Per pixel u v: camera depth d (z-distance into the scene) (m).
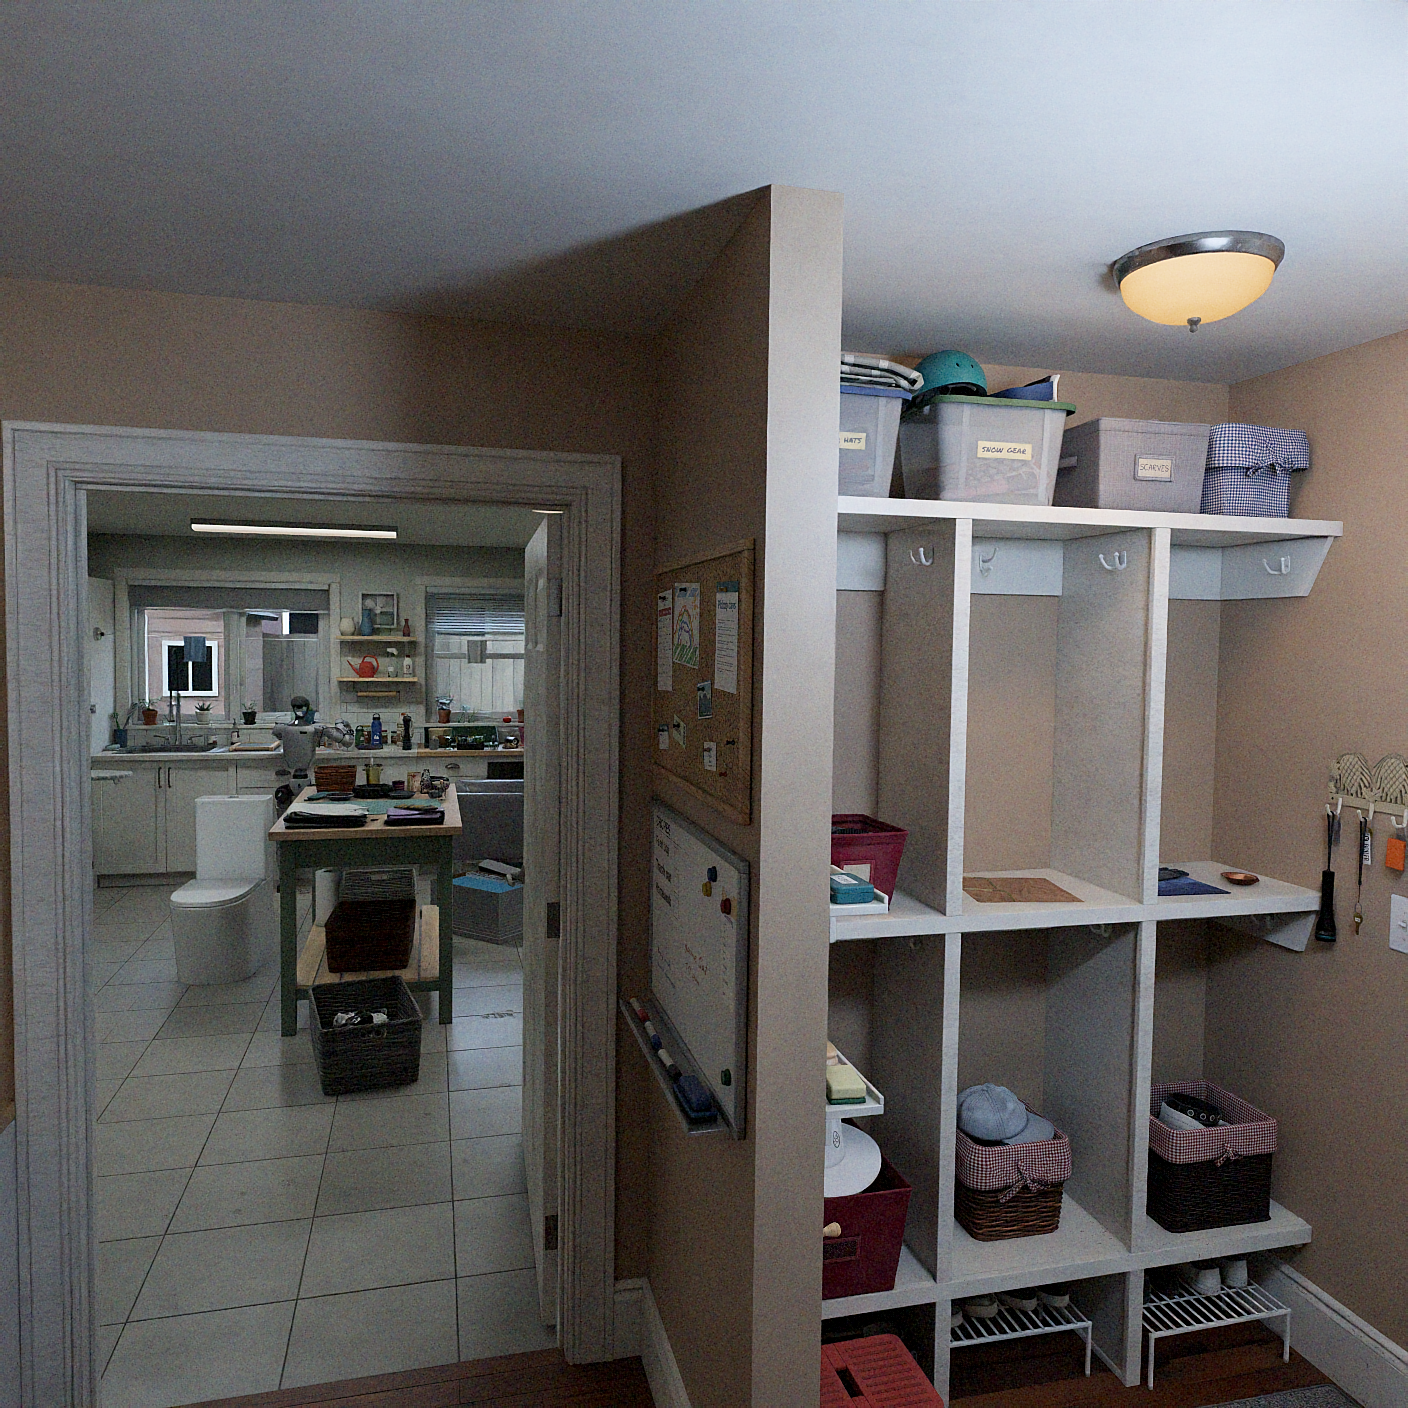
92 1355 2.314
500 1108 3.897
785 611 1.679
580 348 2.415
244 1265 2.906
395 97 1.390
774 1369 1.745
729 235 1.848
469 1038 4.571
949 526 2.294
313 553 7.919
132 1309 2.712
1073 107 1.392
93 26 1.237
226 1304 2.735
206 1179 3.361
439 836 4.683
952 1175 2.327
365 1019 4.172
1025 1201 2.510
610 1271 2.528
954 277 2.045
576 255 1.955
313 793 5.564
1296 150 1.504
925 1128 2.405
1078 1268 2.422
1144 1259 2.466
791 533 1.675
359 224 1.821
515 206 1.736
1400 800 2.344
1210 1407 2.404
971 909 2.356
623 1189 2.548
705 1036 1.980
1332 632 2.528
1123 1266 2.452
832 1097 1.763
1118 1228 2.516
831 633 1.701
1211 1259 2.712
